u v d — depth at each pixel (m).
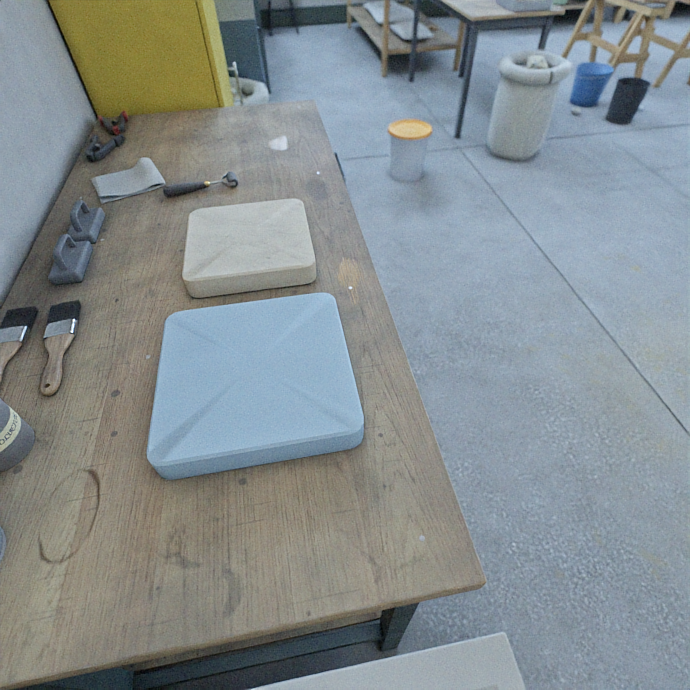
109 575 0.525
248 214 0.963
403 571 0.521
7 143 0.990
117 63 1.415
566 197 2.683
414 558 0.531
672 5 5.338
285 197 1.105
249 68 2.487
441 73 4.258
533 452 1.545
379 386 0.704
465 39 3.932
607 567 1.292
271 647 1.016
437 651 0.468
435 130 3.376
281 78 4.252
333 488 0.592
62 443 0.646
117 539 0.552
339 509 0.572
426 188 2.788
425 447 0.630
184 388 0.647
